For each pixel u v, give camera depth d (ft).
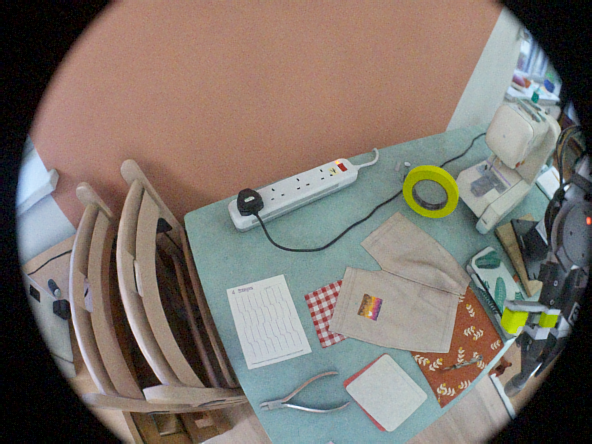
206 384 2.886
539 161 1.548
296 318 1.392
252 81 1.621
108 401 0.651
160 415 1.482
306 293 1.488
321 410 1.045
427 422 0.975
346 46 1.688
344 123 2.298
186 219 1.779
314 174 1.906
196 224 1.756
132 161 1.444
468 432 2.331
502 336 1.243
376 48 1.791
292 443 0.946
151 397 0.654
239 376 1.174
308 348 1.289
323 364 1.236
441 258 1.613
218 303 1.426
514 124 1.211
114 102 1.198
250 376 1.179
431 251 1.646
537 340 0.548
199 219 1.782
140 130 1.453
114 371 0.927
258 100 1.758
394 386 1.129
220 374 3.147
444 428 2.493
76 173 1.330
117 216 1.812
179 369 1.019
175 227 2.019
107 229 1.570
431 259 1.610
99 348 0.942
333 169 1.942
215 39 1.266
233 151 1.991
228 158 2.017
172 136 1.627
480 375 1.105
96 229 1.429
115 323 1.407
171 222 1.959
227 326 1.345
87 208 1.352
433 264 1.580
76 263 1.109
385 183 2.035
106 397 0.658
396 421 0.996
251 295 1.466
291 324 1.370
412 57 1.988
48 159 1.087
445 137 2.519
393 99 2.318
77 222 1.586
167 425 1.433
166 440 1.099
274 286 1.506
